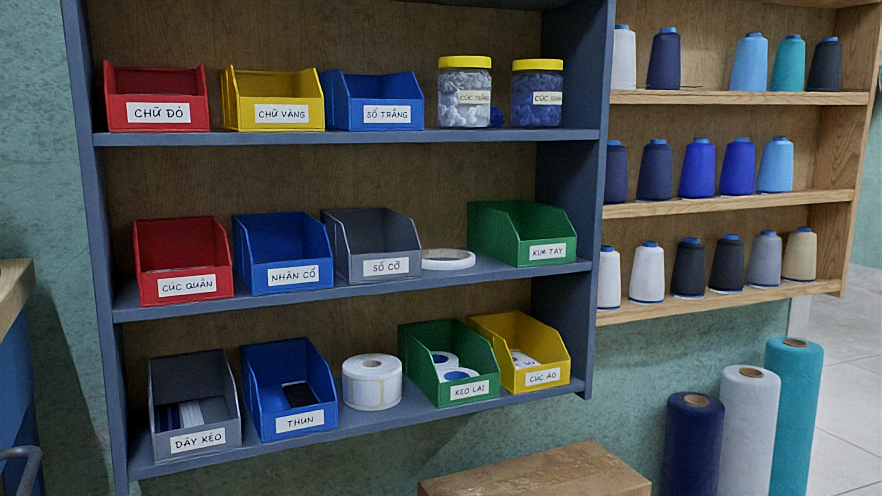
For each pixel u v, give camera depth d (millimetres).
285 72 877
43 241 824
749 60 1145
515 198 1075
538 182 1073
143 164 843
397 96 879
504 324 1110
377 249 989
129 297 763
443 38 971
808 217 1361
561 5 963
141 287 718
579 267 950
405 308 1034
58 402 868
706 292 1239
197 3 832
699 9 1148
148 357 893
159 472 765
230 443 796
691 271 1183
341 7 903
